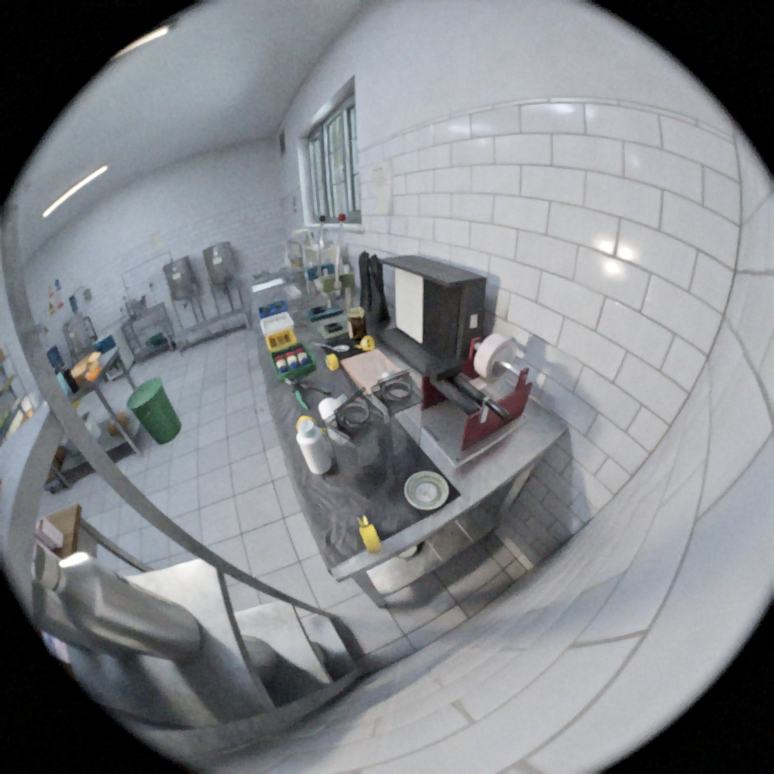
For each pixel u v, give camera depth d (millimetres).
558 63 196
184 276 2887
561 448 764
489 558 1180
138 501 213
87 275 1990
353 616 972
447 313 835
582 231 469
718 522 59
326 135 1636
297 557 1212
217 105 1147
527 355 787
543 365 742
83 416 1404
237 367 2738
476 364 688
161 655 130
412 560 1001
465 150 628
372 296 1261
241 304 3678
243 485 1563
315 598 1037
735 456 73
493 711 85
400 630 915
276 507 1452
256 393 2348
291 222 3109
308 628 815
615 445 572
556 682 77
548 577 487
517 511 1062
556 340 670
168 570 303
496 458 642
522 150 477
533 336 741
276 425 756
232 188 2880
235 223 3247
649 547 143
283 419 776
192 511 1356
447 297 805
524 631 243
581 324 581
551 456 812
